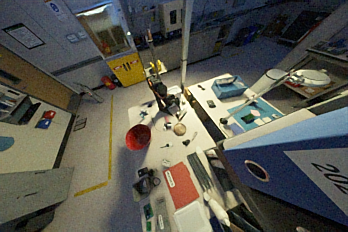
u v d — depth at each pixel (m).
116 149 1.696
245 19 2.615
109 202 1.267
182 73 0.960
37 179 1.150
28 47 1.692
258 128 0.203
